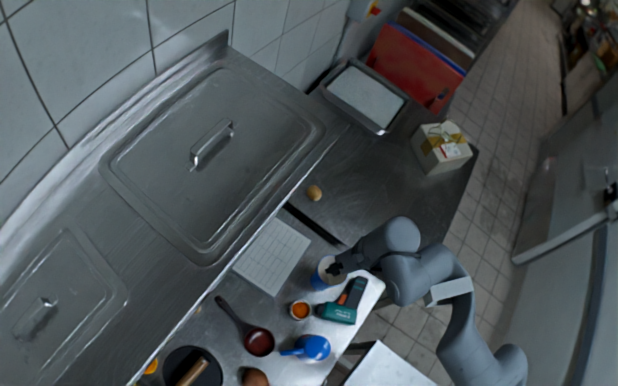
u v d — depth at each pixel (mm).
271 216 502
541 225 2043
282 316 928
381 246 566
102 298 389
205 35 573
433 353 1805
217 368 813
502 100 3125
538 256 1980
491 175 2564
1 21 201
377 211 1124
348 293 967
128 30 400
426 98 1579
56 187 439
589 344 998
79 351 341
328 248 1052
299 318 893
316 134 579
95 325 366
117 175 474
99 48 373
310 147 564
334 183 1138
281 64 968
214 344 850
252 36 720
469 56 1477
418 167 1248
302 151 557
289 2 747
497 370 434
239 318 873
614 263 1148
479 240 2244
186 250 446
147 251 436
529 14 5045
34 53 274
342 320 915
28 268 370
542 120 3210
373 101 1300
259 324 904
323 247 1050
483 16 1699
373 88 1332
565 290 1470
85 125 441
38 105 328
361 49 1672
